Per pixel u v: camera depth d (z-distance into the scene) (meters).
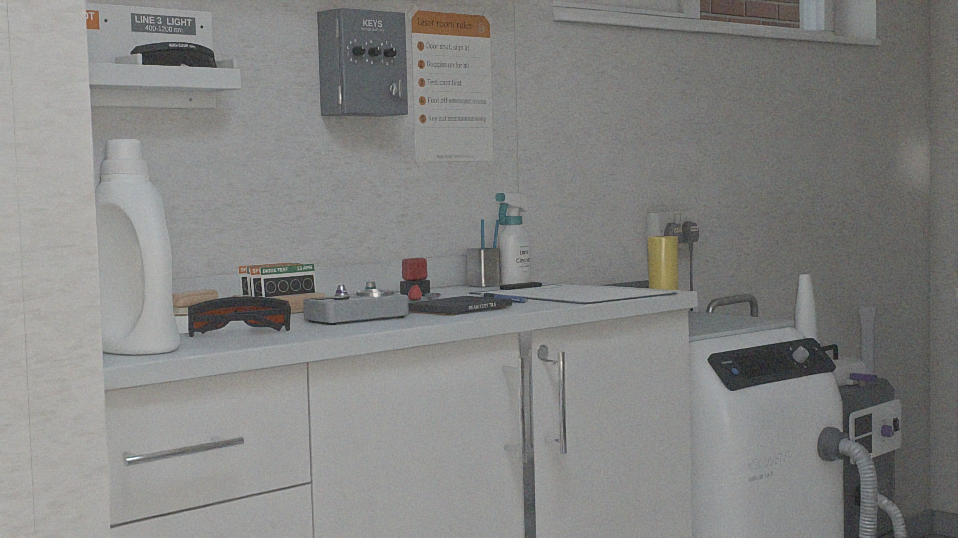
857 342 3.720
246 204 2.342
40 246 1.204
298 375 1.850
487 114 2.725
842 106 3.623
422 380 2.005
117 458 1.668
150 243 1.716
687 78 3.165
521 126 2.793
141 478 1.692
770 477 2.529
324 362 1.880
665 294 2.358
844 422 2.922
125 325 1.755
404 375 1.981
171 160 2.239
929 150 3.947
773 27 3.612
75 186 1.225
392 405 1.967
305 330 1.966
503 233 2.652
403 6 2.567
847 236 3.665
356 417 1.922
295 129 2.407
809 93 3.514
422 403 2.007
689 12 3.365
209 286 2.280
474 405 2.080
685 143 3.170
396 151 2.568
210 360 1.731
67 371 1.226
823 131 3.565
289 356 1.815
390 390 1.964
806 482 2.601
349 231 2.499
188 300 2.166
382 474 1.959
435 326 1.993
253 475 1.806
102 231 1.767
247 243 2.347
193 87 2.161
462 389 2.062
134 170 1.767
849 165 3.658
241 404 1.789
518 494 2.154
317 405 1.874
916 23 3.868
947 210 3.922
